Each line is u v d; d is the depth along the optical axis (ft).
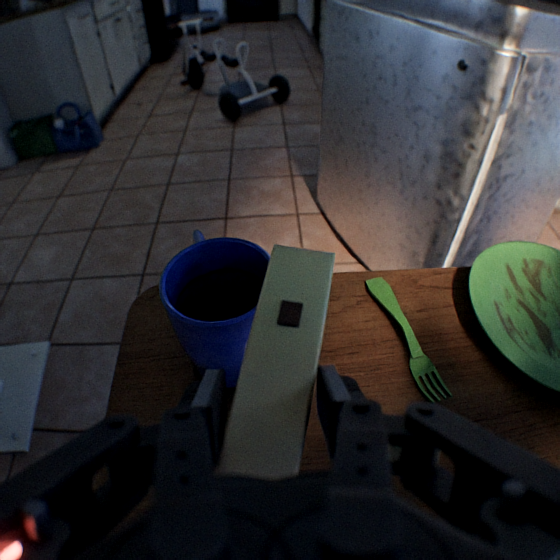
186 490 0.208
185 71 8.996
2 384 3.538
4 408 3.357
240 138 7.073
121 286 4.540
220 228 5.229
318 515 0.209
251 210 5.487
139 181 6.160
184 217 5.425
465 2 2.047
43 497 0.214
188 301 0.970
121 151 6.972
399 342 1.062
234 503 0.222
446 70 2.382
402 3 2.502
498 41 2.018
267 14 15.313
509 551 0.178
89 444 0.283
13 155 6.904
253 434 0.408
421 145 2.942
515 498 0.199
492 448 0.254
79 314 4.251
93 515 0.258
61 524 0.214
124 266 4.777
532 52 2.067
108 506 0.288
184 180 6.106
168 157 6.676
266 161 6.435
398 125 3.071
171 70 10.601
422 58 2.506
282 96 8.084
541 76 2.194
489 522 0.206
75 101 6.754
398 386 0.969
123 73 8.662
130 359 1.040
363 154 3.717
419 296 1.175
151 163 6.559
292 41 12.675
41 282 4.624
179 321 0.750
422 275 1.236
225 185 5.955
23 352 3.832
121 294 4.452
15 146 6.871
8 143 6.683
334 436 0.378
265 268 0.885
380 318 1.122
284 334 0.477
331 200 4.820
